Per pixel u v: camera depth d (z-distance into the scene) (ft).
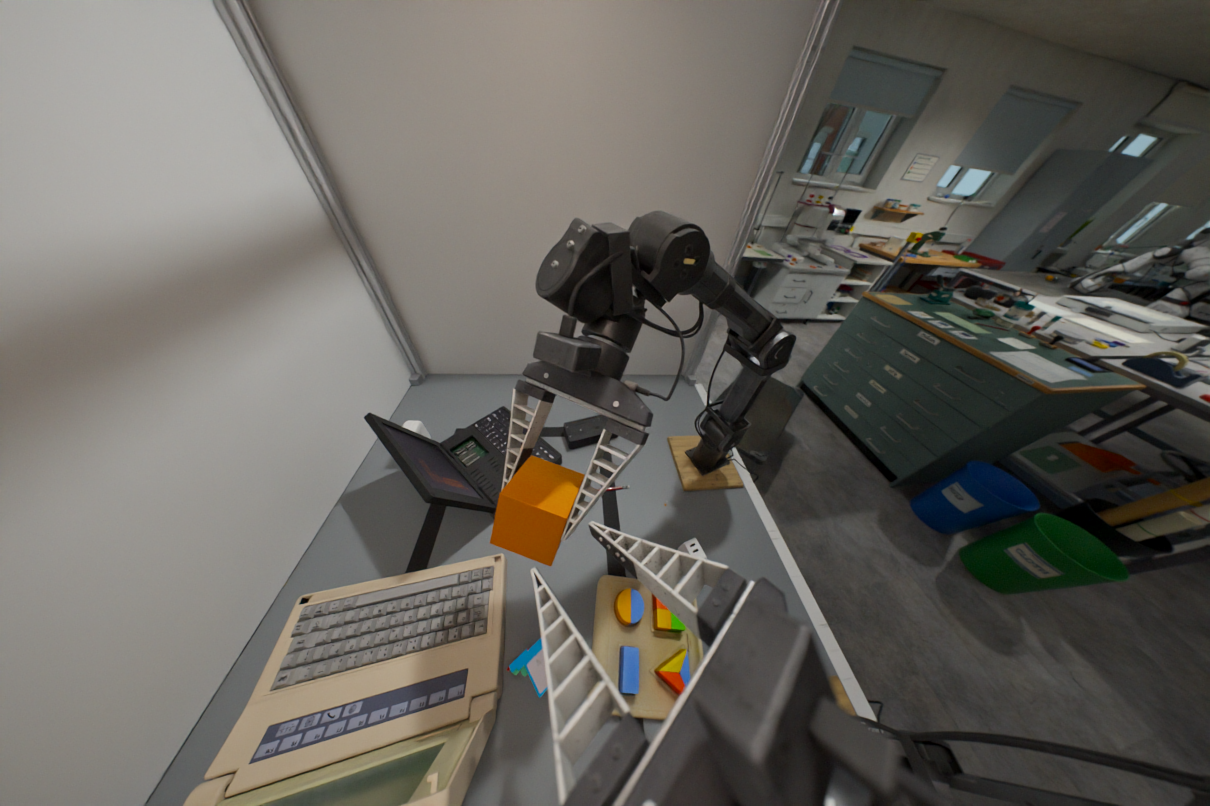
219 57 1.290
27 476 0.828
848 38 7.274
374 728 1.130
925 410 5.014
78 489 0.915
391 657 1.310
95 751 0.941
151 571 1.074
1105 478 5.264
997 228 11.294
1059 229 10.548
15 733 0.805
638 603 1.557
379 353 2.365
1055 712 3.437
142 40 1.055
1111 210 12.059
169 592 1.122
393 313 2.404
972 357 4.494
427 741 1.028
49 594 0.862
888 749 0.233
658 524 2.024
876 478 5.897
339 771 0.961
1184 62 7.845
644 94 1.686
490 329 2.691
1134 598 4.544
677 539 1.958
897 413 5.554
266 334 1.487
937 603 4.235
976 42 7.651
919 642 3.853
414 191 1.897
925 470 5.331
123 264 1.011
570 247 0.730
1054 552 3.757
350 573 1.641
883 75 7.996
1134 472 5.212
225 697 1.258
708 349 9.151
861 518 5.177
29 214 0.833
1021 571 4.076
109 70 0.979
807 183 9.180
